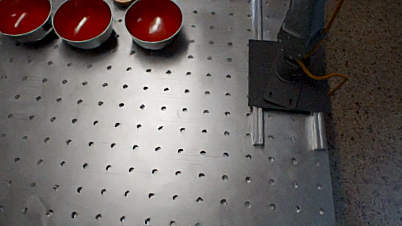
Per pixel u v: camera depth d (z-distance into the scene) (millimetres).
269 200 553
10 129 607
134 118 619
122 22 724
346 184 1309
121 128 610
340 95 1493
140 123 614
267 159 585
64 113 622
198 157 586
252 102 608
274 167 579
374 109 1463
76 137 601
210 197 554
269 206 560
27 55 682
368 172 1332
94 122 619
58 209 543
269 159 597
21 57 680
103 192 568
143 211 543
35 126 610
